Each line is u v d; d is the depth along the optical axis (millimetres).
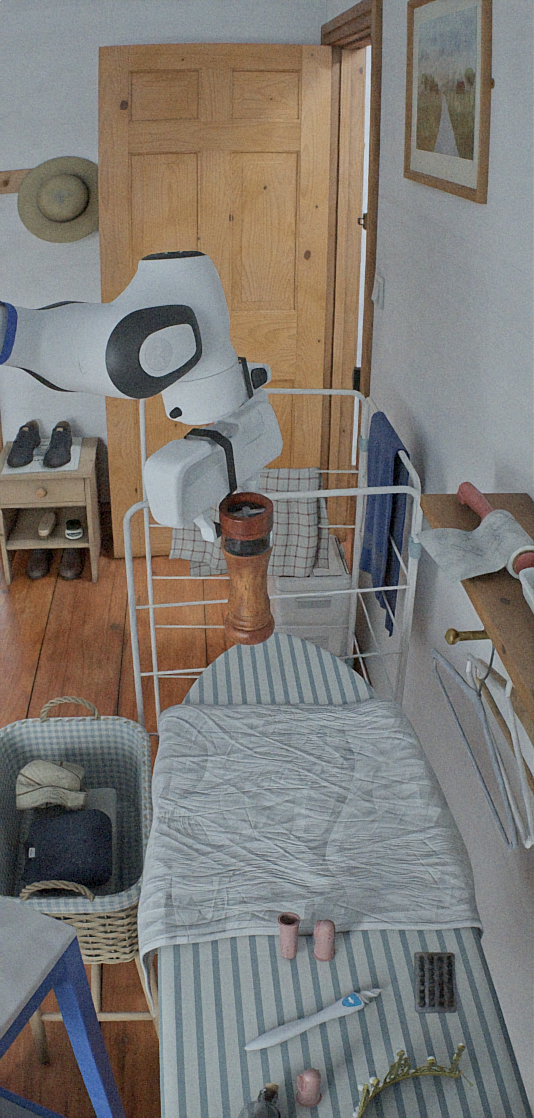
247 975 937
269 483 2227
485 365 1497
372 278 2356
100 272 3059
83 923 1325
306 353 3324
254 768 1257
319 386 3393
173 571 3528
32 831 1478
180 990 915
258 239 3094
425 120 1707
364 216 2326
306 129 2919
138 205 2971
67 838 1443
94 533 3386
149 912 1017
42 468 3233
